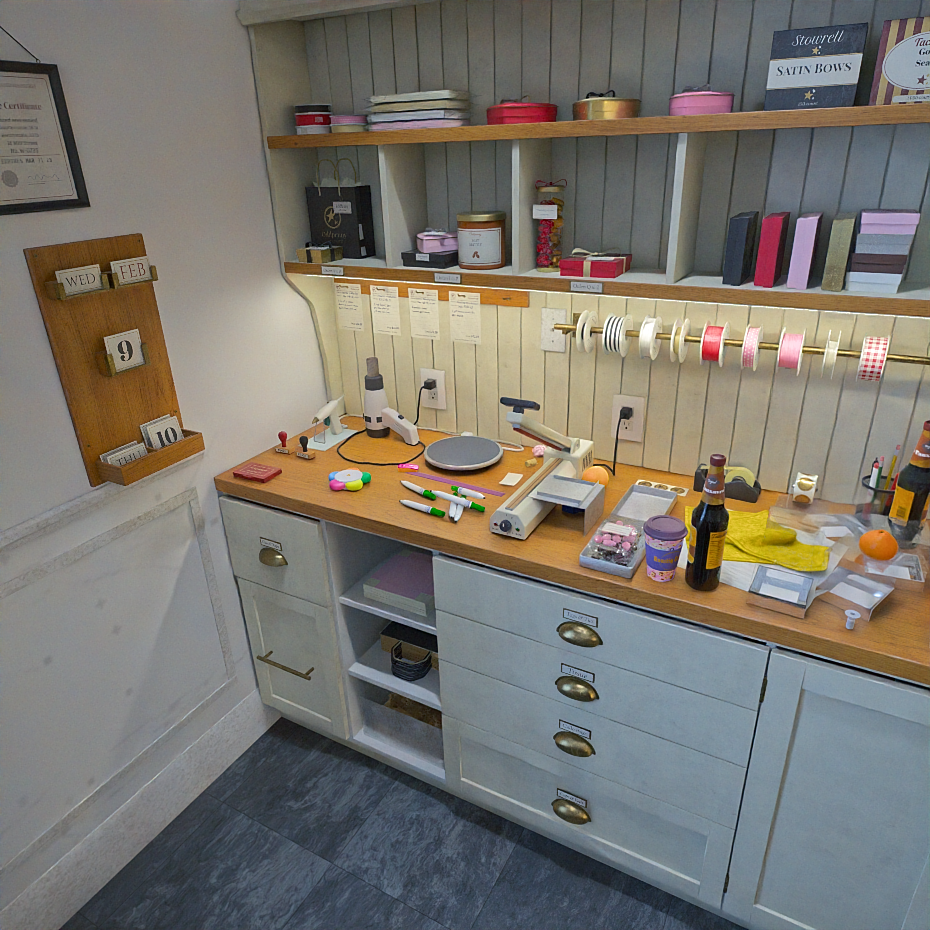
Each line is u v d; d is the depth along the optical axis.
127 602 1.735
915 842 1.287
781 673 1.281
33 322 1.416
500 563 1.514
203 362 1.808
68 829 1.704
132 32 1.488
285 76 1.846
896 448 1.525
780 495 1.699
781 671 1.280
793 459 1.675
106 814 1.795
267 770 2.134
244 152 1.803
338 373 2.260
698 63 1.456
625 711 1.499
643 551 1.448
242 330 1.904
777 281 1.464
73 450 1.540
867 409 1.548
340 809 1.999
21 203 1.348
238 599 2.077
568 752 1.593
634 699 1.474
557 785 1.705
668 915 1.696
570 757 1.635
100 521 1.630
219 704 2.087
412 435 2.046
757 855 1.471
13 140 1.319
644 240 1.645
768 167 1.466
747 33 1.396
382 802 2.016
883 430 1.548
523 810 1.793
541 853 1.855
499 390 1.999
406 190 1.793
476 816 1.964
